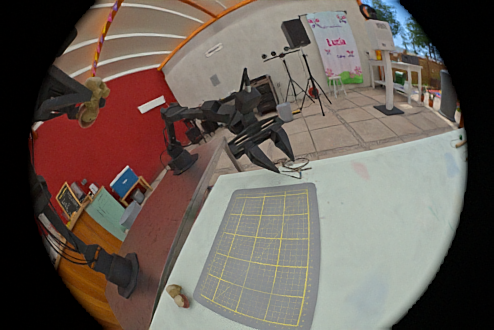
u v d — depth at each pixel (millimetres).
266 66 2542
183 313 103
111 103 1687
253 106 245
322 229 173
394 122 817
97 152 1433
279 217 229
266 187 308
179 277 180
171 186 595
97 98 54
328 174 255
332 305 68
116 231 704
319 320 56
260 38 2074
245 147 260
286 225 209
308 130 1526
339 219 170
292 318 74
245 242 213
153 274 201
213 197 368
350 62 1730
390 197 131
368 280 66
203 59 2666
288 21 1010
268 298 114
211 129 3372
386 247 83
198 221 310
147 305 110
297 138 1487
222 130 3344
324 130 1369
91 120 66
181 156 673
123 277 155
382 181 163
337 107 1708
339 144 1070
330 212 189
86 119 57
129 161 2188
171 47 2307
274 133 278
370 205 151
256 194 304
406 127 653
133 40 1049
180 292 147
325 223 179
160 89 3084
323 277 111
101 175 1486
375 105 1251
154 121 2927
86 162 1162
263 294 122
